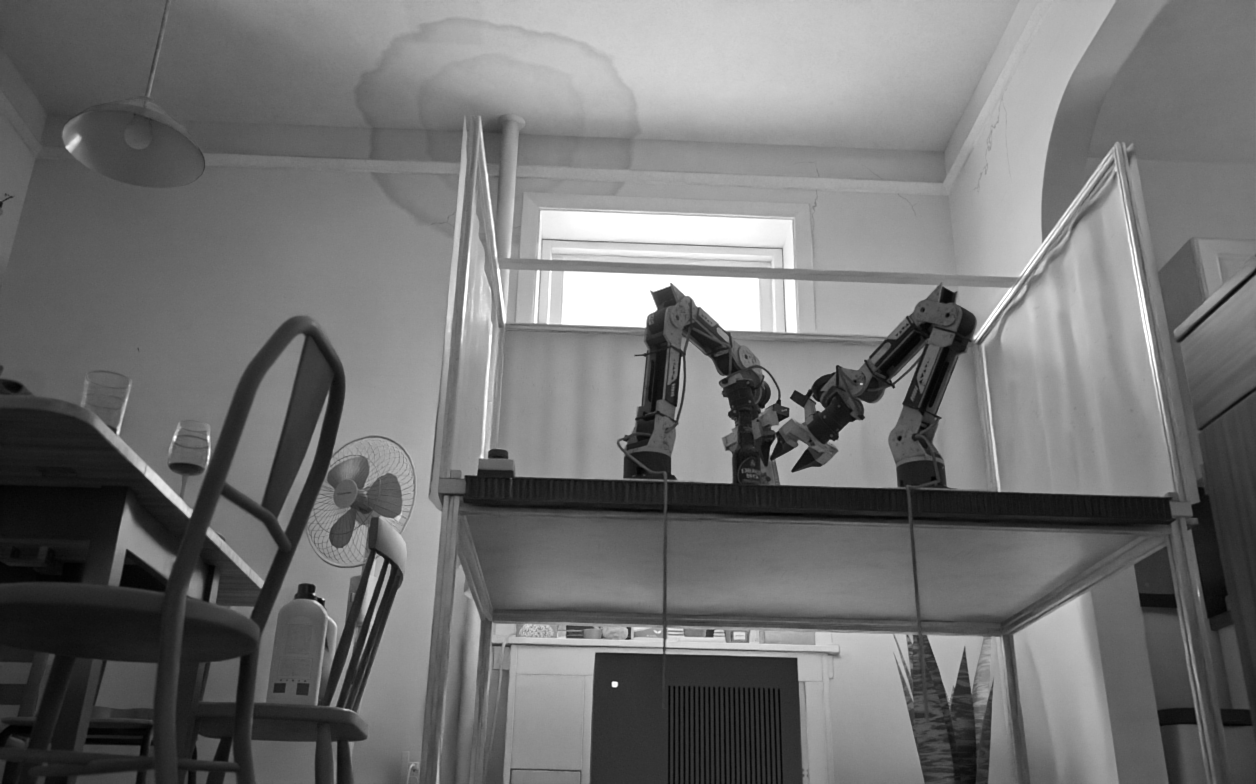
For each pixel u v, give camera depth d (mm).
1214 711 2054
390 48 3863
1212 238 3868
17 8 3714
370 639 2714
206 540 2344
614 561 2560
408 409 3834
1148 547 2276
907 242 4180
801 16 3690
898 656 3586
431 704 1997
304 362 1777
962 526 2170
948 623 3057
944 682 3561
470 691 3387
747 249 4370
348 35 3807
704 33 3770
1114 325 2591
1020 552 2437
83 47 3883
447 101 4118
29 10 3722
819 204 4227
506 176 4094
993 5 3630
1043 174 3367
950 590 2748
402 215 4126
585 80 3999
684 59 3889
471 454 2896
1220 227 4268
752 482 2343
